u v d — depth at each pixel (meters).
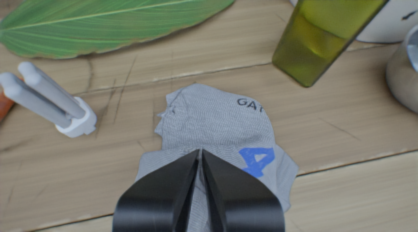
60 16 0.312
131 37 0.275
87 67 0.277
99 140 0.237
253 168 0.190
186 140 0.220
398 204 0.213
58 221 0.204
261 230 0.067
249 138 0.205
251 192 0.076
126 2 0.326
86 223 0.203
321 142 0.239
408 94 0.228
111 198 0.213
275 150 0.203
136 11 0.315
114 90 0.263
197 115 0.211
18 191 0.214
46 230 0.201
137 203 0.068
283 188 0.216
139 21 0.297
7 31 0.298
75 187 0.216
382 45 0.302
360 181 0.222
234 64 0.282
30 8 0.317
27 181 0.218
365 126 0.248
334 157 0.232
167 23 0.290
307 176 0.224
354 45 0.298
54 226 0.216
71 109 0.190
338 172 0.226
